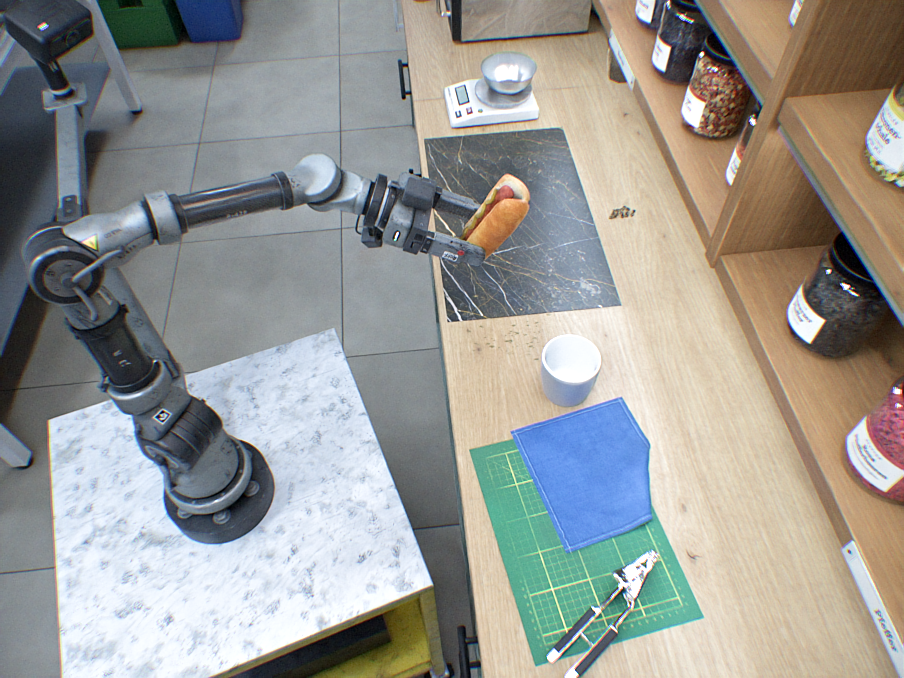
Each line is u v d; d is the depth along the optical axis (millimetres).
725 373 1071
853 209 582
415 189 861
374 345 2245
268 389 1277
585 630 845
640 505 926
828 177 612
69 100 1051
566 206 1307
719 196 906
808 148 637
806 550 900
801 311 728
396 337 2262
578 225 1276
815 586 872
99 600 1052
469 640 950
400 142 2883
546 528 925
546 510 940
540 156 1399
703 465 978
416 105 1519
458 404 1050
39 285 728
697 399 1044
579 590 875
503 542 915
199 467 1001
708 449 993
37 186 2415
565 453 990
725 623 849
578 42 1656
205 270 2469
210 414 969
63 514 1138
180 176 2789
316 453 1194
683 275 1196
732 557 897
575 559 899
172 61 3310
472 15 1600
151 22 3287
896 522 634
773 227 814
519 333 1129
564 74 1576
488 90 1467
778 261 833
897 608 588
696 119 957
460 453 1000
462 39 1644
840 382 727
